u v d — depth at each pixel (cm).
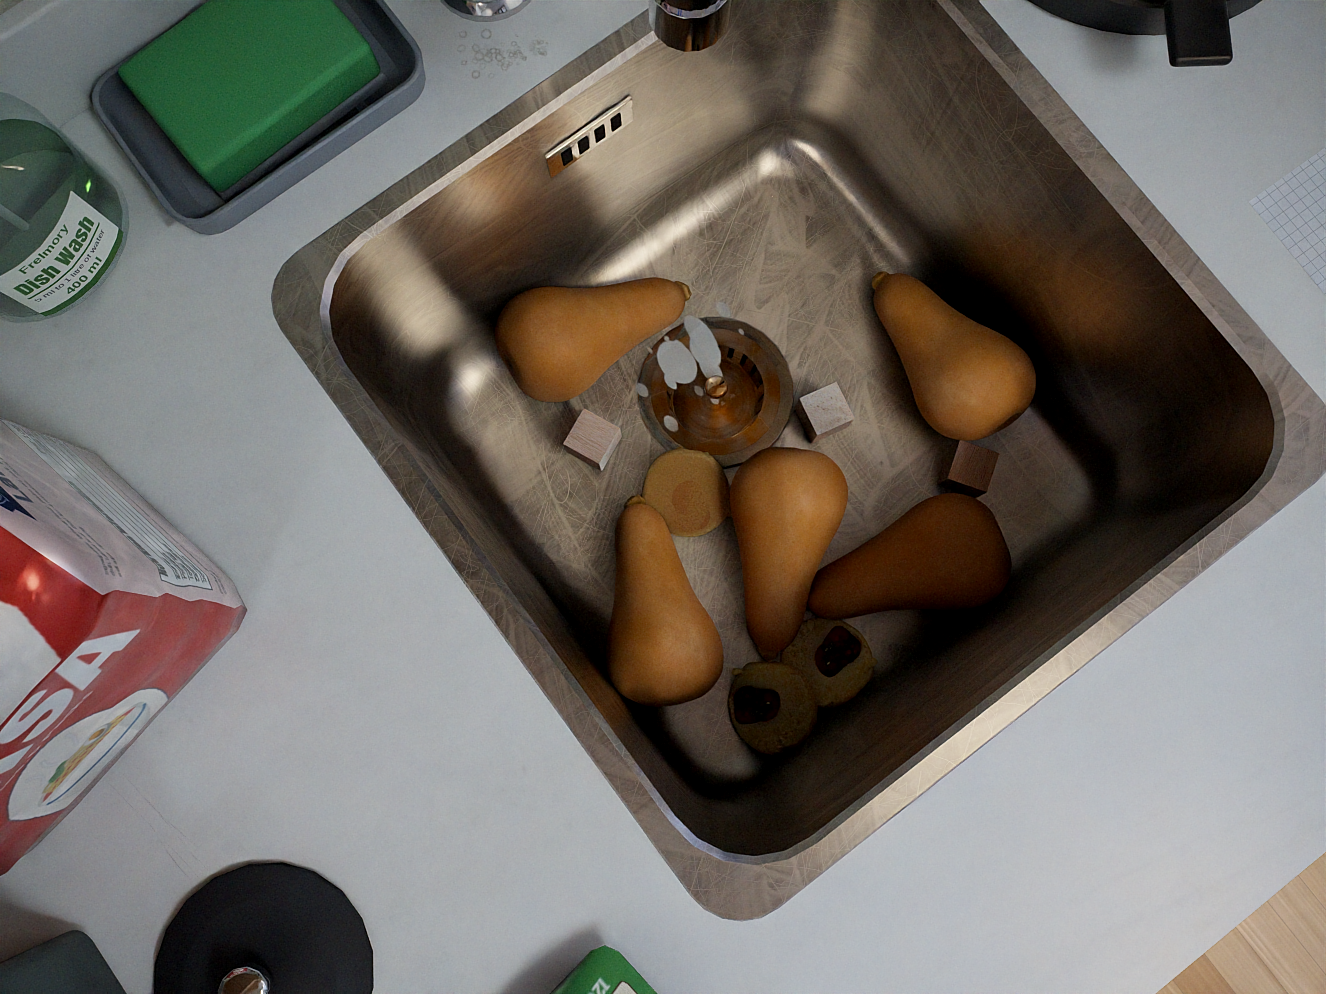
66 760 38.4
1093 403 59.8
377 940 42.9
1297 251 47.0
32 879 43.3
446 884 43.2
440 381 64.2
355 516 45.4
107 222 45.0
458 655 44.6
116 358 46.4
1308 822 43.6
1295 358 46.4
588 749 43.9
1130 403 56.6
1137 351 53.0
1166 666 44.5
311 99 44.5
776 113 64.7
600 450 62.5
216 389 46.2
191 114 43.9
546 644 44.7
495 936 43.0
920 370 61.5
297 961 42.0
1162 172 47.6
